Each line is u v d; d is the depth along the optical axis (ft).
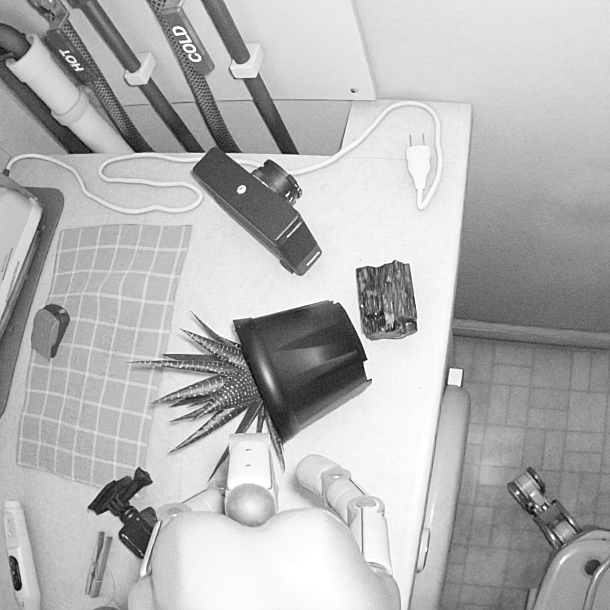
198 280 1.734
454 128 1.806
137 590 0.517
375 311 1.495
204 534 0.508
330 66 1.697
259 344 1.279
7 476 1.566
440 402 1.547
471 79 1.727
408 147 1.746
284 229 1.433
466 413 2.577
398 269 1.519
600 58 1.506
